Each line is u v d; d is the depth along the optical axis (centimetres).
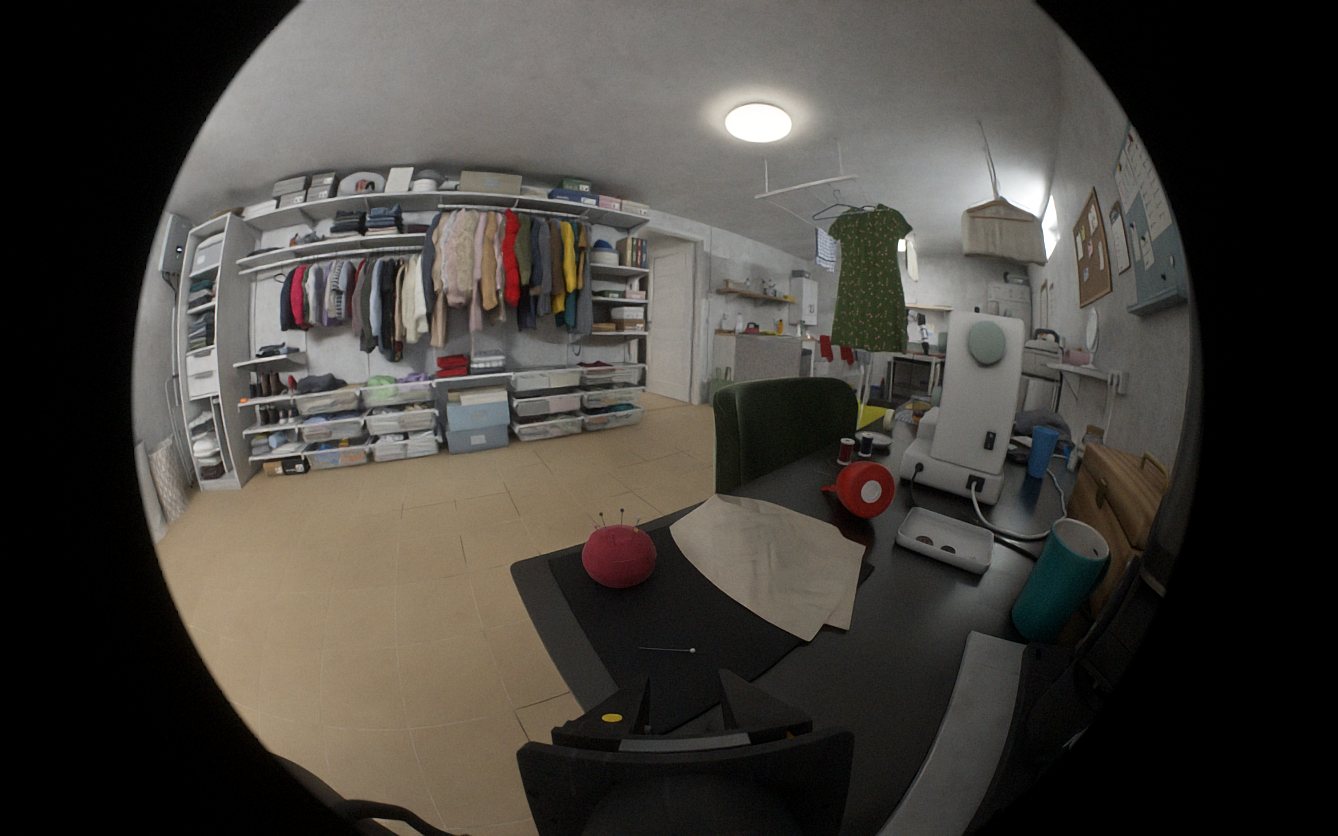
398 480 167.0
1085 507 17.1
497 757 37.1
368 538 106.1
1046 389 144.2
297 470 133.6
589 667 17.6
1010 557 21.4
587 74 108.9
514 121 141.8
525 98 121.0
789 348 264.1
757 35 77.9
